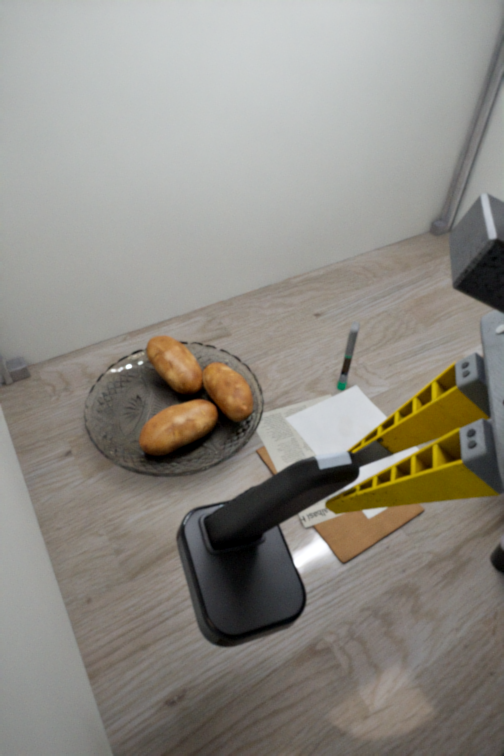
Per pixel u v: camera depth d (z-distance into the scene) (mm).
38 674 328
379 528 663
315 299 1031
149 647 558
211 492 701
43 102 633
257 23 710
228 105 764
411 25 845
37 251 751
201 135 772
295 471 279
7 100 612
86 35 612
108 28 619
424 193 1142
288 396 835
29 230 725
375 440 295
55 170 692
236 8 683
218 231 904
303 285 1066
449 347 933
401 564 633
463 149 1111
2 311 782
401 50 866
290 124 842
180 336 939
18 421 784
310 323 975
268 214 940
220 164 821
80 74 635
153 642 562
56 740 305
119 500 689
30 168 674
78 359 888
